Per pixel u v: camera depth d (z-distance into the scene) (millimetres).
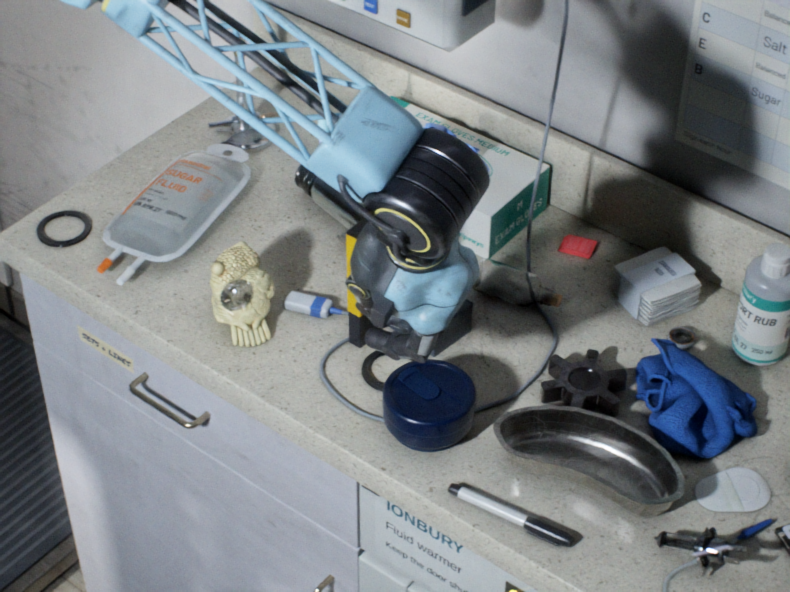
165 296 1779
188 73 1289
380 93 1274
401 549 1682
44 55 2506
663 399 1625
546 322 1751
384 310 1400
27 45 2523
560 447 1608
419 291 1405
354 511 1705
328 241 1854
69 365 1967
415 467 1587
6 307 3076
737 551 1452
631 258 1835
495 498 1557
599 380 1652
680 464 1592
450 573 1644
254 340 1718
